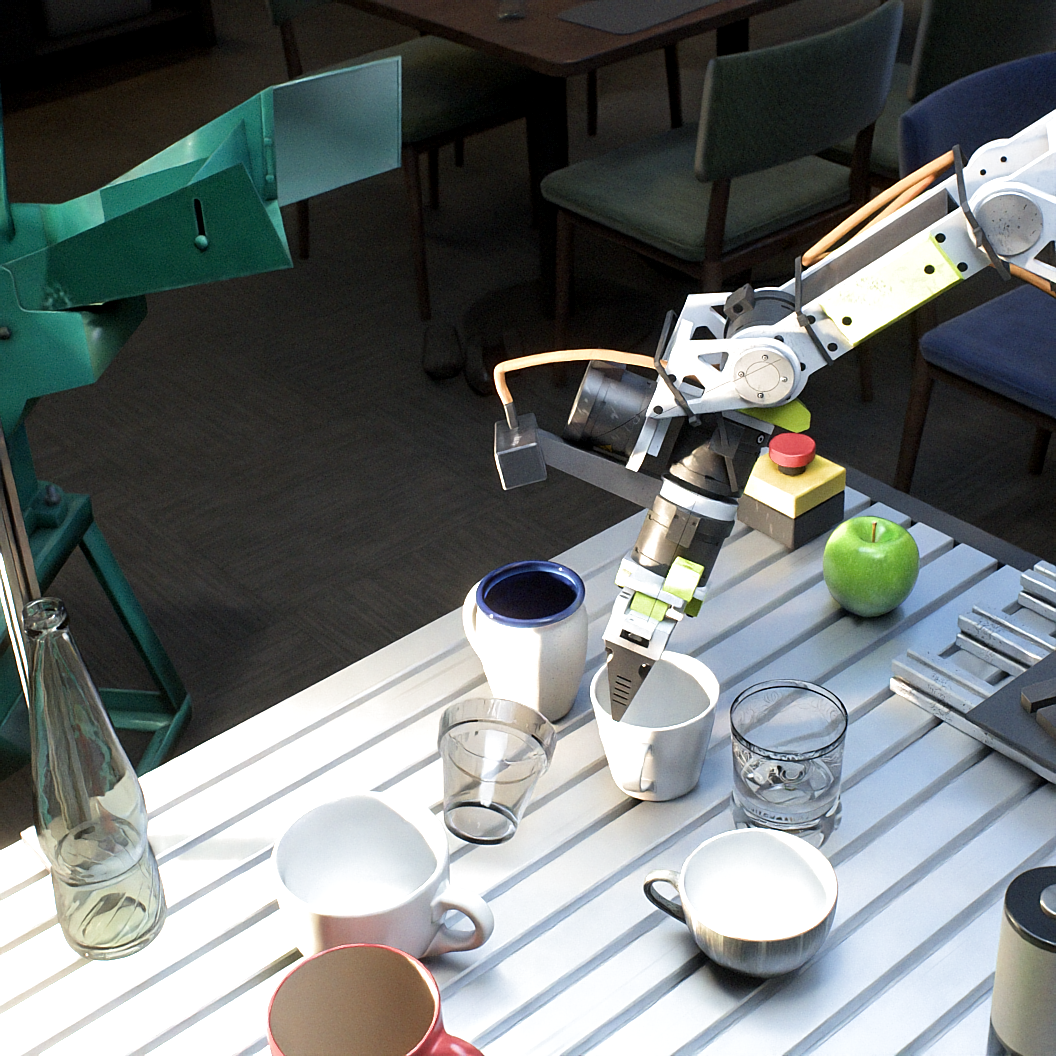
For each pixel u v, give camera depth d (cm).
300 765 135.3
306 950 114.7
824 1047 110.6
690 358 118.1
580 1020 113.2
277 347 393.4
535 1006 115.5
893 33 321.2
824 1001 113.6
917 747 133.9
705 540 124.4
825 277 118.0
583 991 115.2
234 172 185.8
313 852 120.6
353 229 446.0
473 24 342.0
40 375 206.1
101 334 206.6
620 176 344.7
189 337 399.5
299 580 316.7
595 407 122.8
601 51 325.3
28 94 543.0
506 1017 113.8
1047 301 292.0
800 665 142.8
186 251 192.5
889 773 131.6
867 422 354.5
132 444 360.2
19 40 533.5
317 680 292.2
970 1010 114.0
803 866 118.5
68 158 496.1
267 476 347.3
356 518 333.1
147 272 195.4
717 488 123.5
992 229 109.4
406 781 133.2
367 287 417.3
